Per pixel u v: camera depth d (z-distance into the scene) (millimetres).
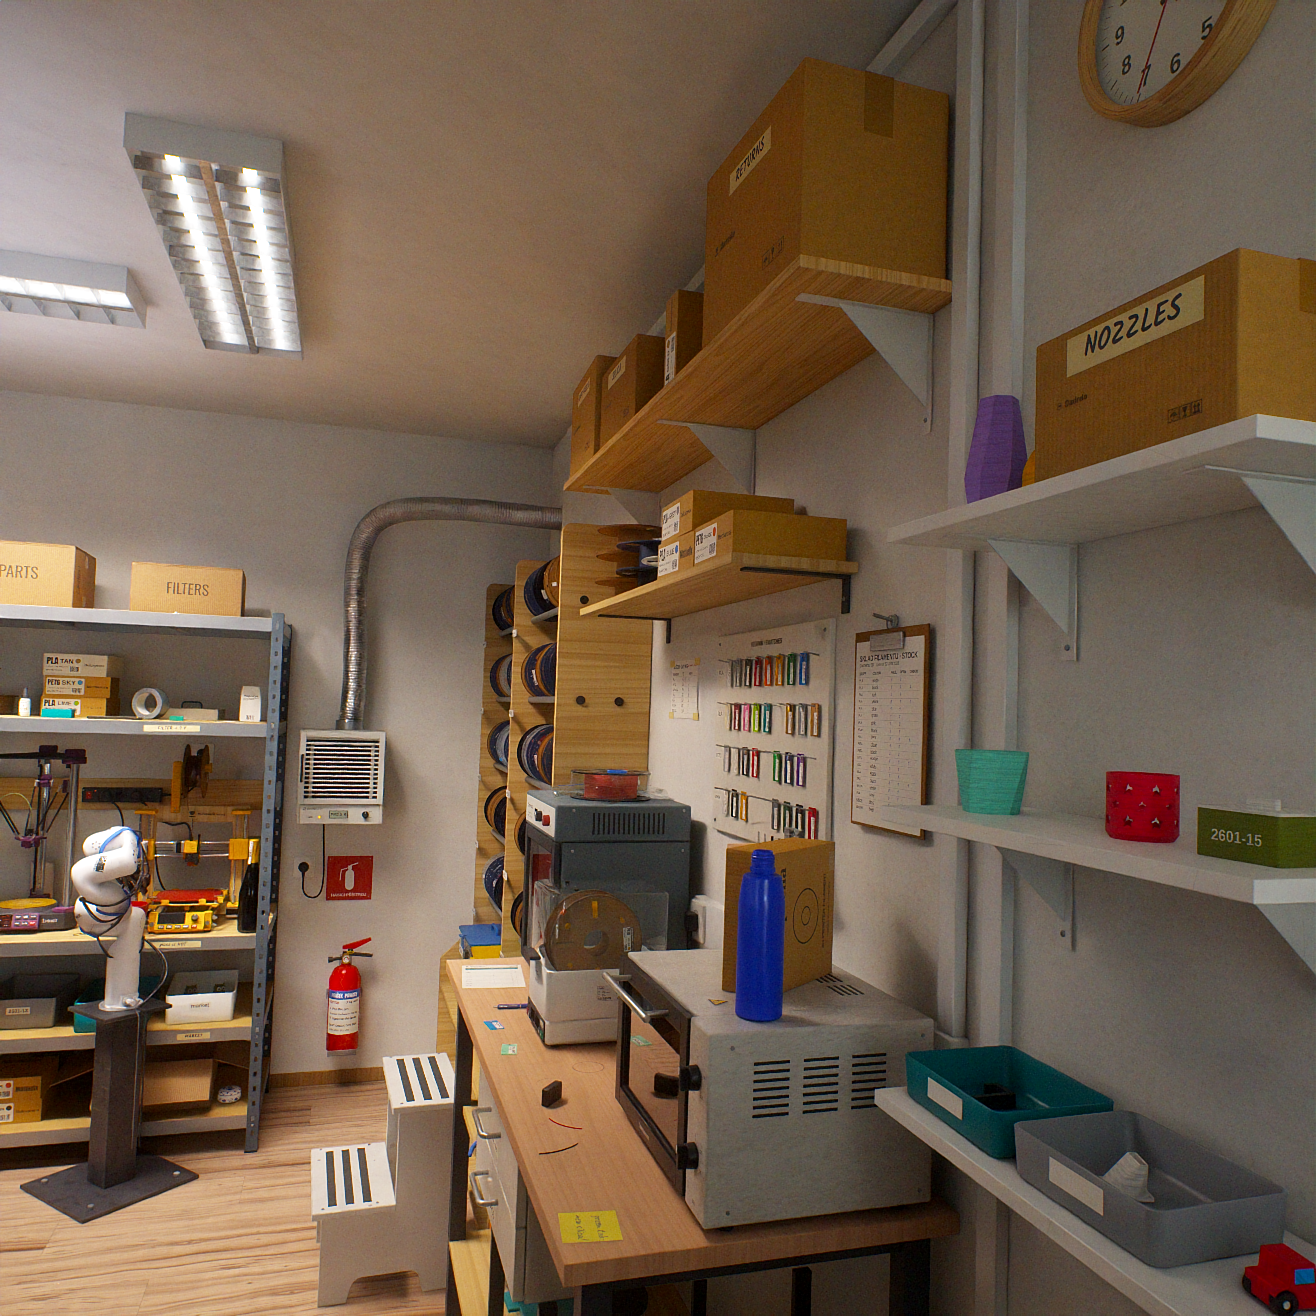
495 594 4405
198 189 2210
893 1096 1216
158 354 3453
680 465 2592
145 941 3458
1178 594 1080
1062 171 1293
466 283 2783
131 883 3637
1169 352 854
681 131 2017
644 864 2395
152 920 3525
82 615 3436
